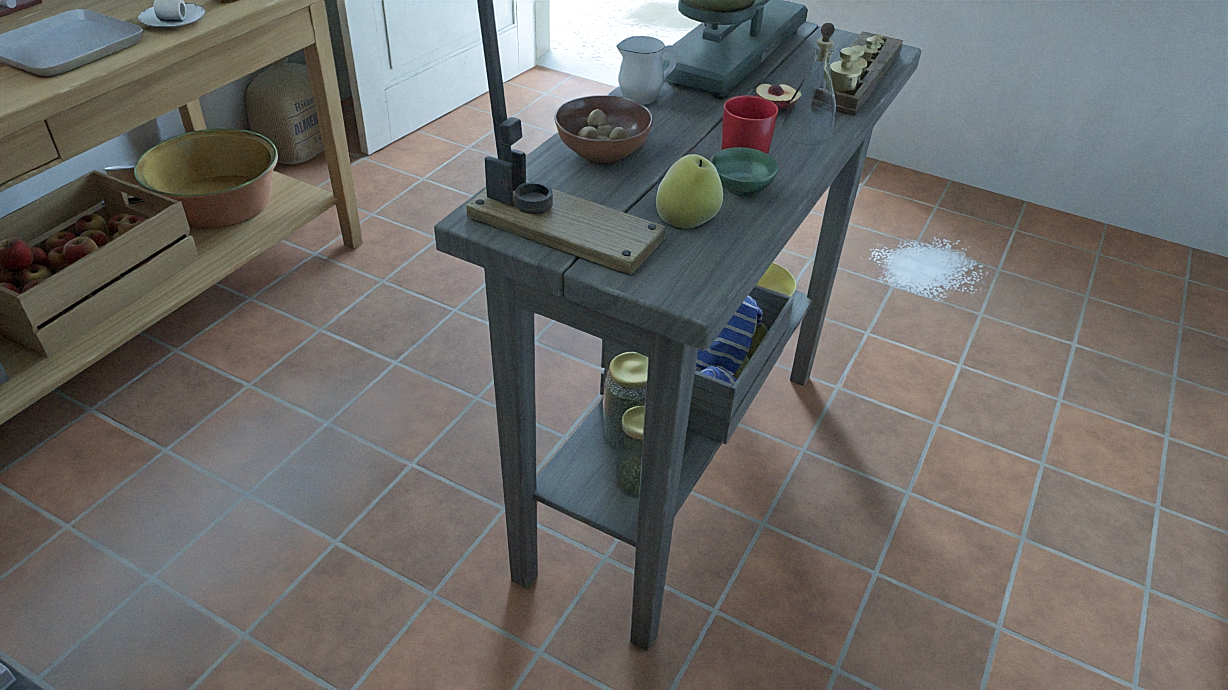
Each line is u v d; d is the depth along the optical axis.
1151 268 2.753
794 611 1.806
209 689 1.639
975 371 2.368
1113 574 1.902
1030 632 1.790
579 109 1.429
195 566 1.833
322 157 3.064
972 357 2.410
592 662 1.707
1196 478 2.114
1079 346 2.461
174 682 1.646
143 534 1.886
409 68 3.087
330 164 2.495
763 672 1.704
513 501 1.651
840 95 1.534
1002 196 3.038
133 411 2.148
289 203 2.535
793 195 1.344
